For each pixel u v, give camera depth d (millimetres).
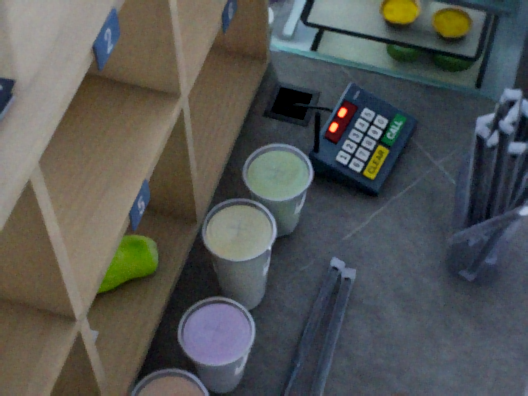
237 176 1677
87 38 1056
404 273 1573
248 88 1751
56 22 1069
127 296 1543
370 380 1481
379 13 1875
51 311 1206
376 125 1686
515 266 1575
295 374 1476
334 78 1782
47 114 1004
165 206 1601
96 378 1321
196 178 1542
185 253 1581
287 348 1511
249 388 1479
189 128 1447
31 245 1095
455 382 1476
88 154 1331
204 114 1723
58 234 1089
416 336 1516
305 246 1603
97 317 1525
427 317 1532
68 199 1295
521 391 1466
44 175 1316
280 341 1517
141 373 1496
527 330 1517
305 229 1620
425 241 1602
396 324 1527
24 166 972
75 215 1282
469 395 1465
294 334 1523
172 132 1447
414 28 1853
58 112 1013
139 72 1367
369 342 1513
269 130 1725
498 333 1515
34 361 1177
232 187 1666
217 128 1707
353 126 1680
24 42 1055
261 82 1781
